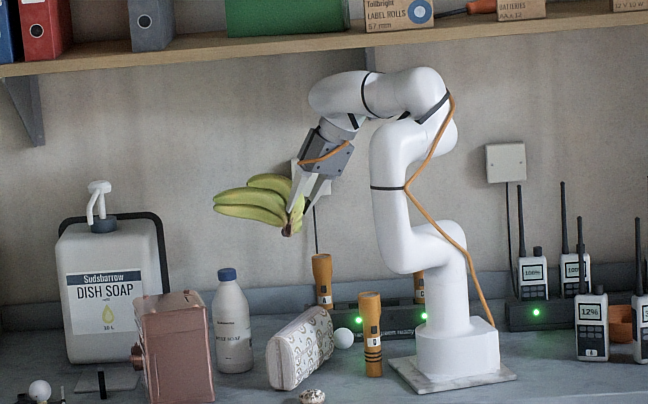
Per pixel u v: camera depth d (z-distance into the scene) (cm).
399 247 282.3
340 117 304.2
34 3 307.7
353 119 304.5
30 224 345.3
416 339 295.2
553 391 282.3
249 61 333.2
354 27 314.9
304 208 318.0
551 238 337.1
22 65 309.2
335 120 305.0
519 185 314.4
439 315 291.2
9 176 343.1
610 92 328.8
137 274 313.3
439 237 286.5
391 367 303.0
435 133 283.3
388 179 280.2
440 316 291.2
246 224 341.6
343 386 295.1
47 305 347.7
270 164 338.0
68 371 317.7
